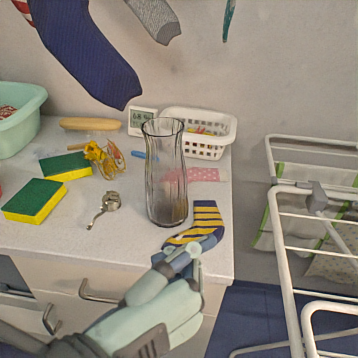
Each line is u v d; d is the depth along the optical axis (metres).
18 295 0.816
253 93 0.751
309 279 1.275
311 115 0.770
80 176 0.631
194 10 0.643
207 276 0.461
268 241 0.880
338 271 1.027
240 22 0.647
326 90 0.722
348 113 0.754
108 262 0.472
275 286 1.343
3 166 0.657
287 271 0.440
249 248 1.184
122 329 0.185
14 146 0.676
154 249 0.493
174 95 0.783
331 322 1.264
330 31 0.636
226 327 1.226
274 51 0.678
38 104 0.696
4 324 0.155
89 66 0.309
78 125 0.759
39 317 0.866
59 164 0.620
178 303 0.203
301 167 0.680
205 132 0.740
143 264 0.468
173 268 0.220
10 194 0.585
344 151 0.829
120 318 0.190
